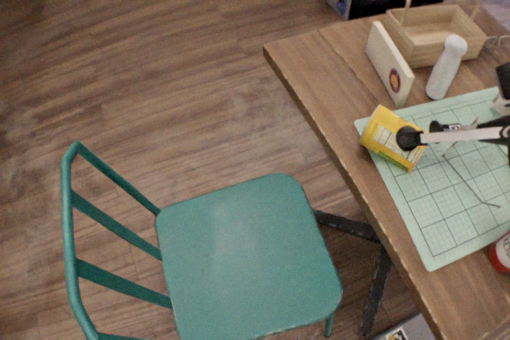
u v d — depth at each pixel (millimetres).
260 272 833
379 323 1175
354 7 1937
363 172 617
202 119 1639
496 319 474
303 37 798
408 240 551
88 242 1344
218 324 772
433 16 789
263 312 786
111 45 1941
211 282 822
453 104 692
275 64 758
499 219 559
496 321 473
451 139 461
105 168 695
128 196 1447
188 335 759
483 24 852
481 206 573
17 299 1212
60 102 1729
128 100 1713
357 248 1321
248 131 1600
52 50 1959
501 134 407
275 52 772
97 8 2159
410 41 700
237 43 1903
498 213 564
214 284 820
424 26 812
